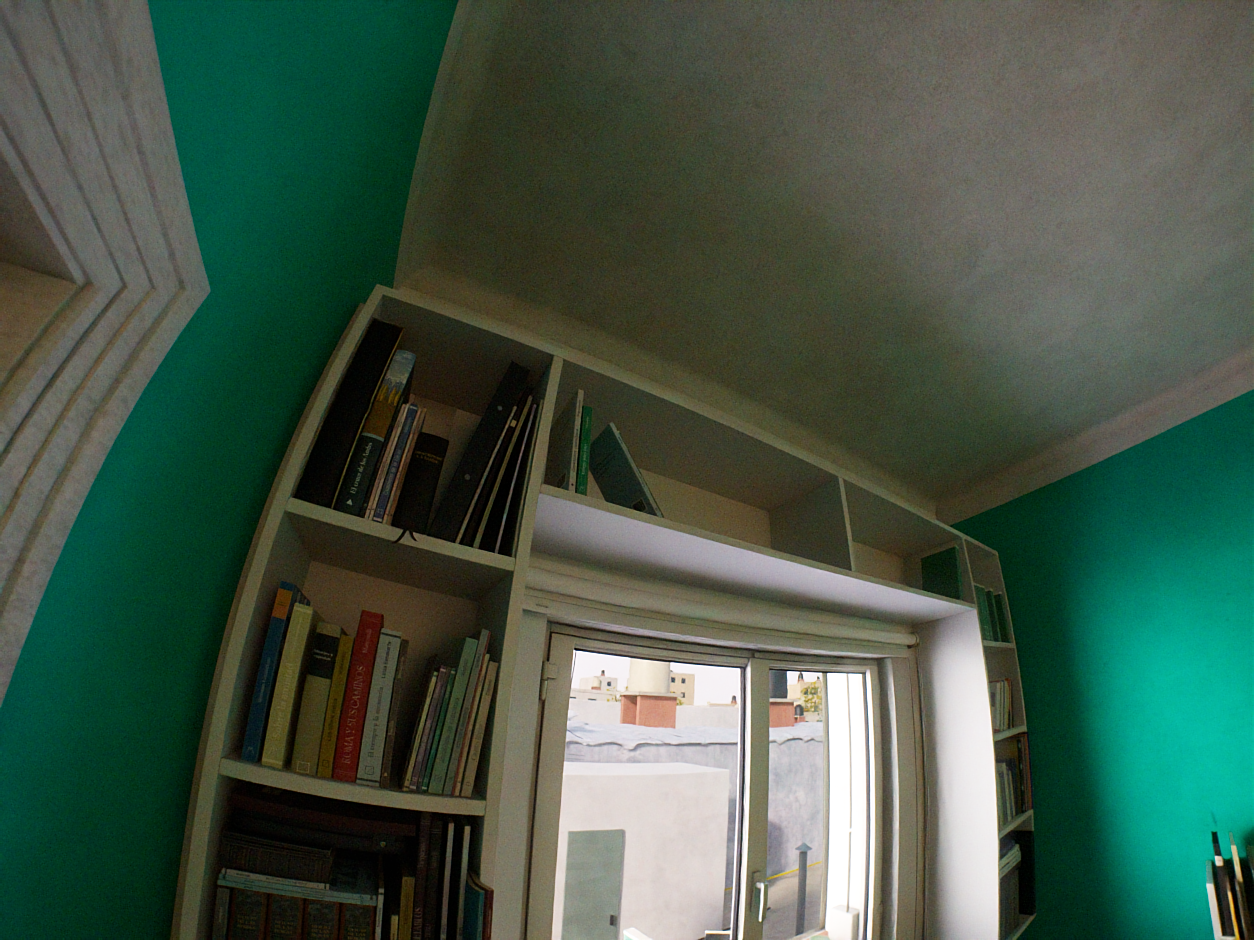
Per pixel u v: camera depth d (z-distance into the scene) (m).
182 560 0.328
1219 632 0.833
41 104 0.081
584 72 0.646
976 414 1.408
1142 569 1.118
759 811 1.017
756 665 1.195
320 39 0.241
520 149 0.785
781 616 1.165
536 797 0.803
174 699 0.326
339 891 0.374
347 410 0.605
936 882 1.092
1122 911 0.776
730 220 0.915
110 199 0.132
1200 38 0.339
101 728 0.206
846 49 0.559
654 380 1.349
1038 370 1.166
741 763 1.082
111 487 0.207
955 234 0.844
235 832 0.345
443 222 0.935
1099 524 1.306
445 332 0.781
